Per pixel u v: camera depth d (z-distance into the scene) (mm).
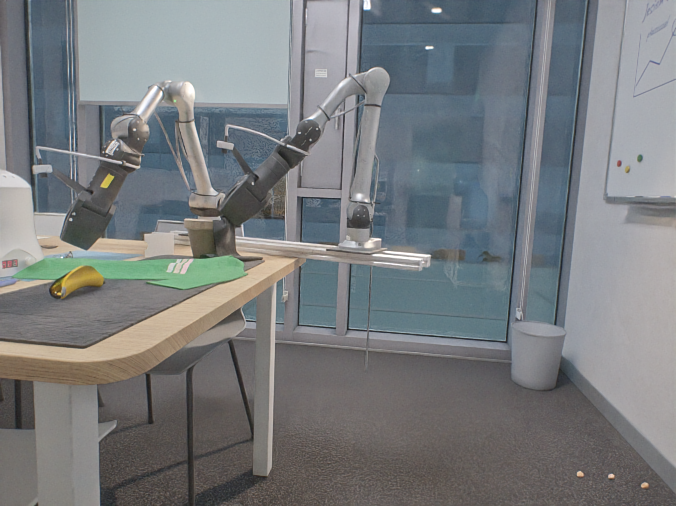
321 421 1845
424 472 1533
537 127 2440
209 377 2226
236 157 1188
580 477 1543
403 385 2230
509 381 2335
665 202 1641
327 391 2126
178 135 1368
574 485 1497
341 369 2399
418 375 2362
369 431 1783
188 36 2611
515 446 1720
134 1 2631
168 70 2650
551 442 1759
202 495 1372
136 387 2082
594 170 2264
